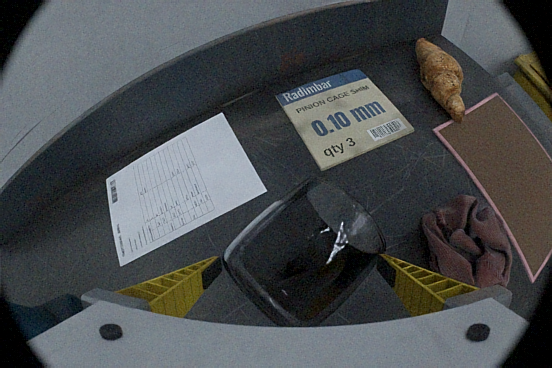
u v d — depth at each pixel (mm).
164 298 91
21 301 227
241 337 52
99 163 295
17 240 283
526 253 167
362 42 317
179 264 232
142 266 236
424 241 205
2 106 175
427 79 269
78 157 268
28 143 240
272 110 303
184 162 286
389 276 128
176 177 278
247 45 262
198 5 231
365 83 298
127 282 229
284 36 269
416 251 203
